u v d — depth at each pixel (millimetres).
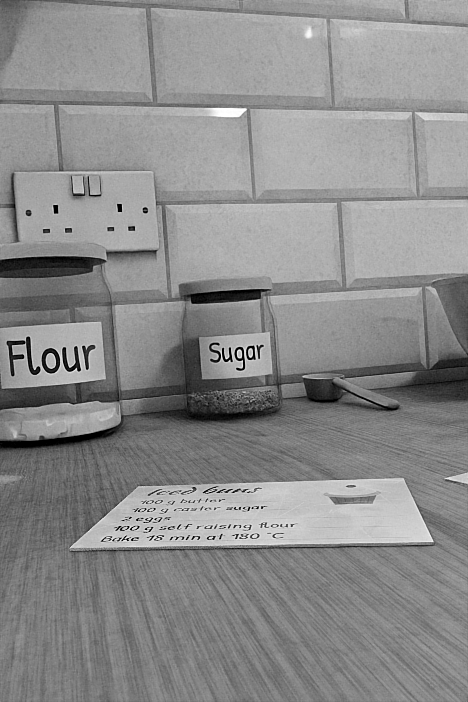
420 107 783
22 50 657
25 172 652
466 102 797
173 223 703
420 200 786
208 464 415
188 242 707
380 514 282
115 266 686
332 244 753
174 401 705
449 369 797
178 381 707
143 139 691
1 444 555
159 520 296
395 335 777
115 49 682
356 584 213
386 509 288
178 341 706
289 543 253
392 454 406
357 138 758
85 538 278
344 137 754
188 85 703
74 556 260
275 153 731
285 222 737
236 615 197
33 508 338
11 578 241
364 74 759
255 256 728
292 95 736
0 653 184
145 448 488
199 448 472
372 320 768
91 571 242
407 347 781
